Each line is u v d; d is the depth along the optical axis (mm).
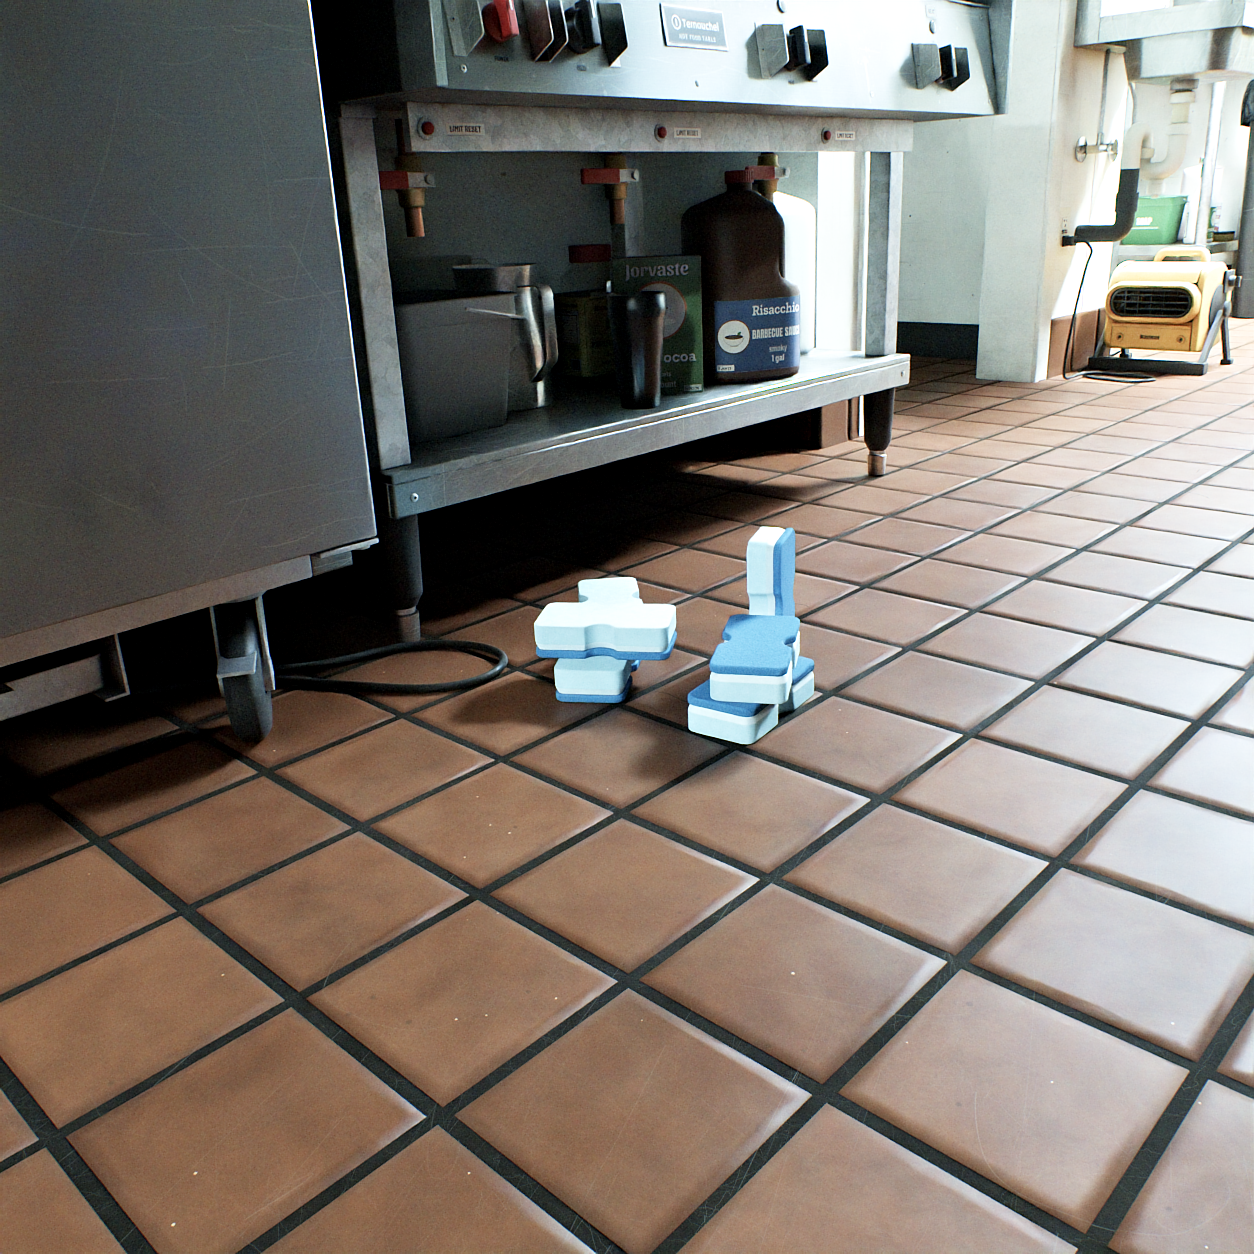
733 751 1034
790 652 1062
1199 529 1622
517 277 1507
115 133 806
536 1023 699
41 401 806
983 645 1245
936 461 2095
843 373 1798
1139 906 786
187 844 917
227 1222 570
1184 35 2534
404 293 1498
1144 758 987
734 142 1469
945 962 739
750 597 1190
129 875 877
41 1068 680
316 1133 622
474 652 1292
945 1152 593
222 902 837
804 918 789
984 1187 572
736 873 845
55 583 839
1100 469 1984
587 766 1016
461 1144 611
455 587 1512
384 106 1150
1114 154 2952
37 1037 706
